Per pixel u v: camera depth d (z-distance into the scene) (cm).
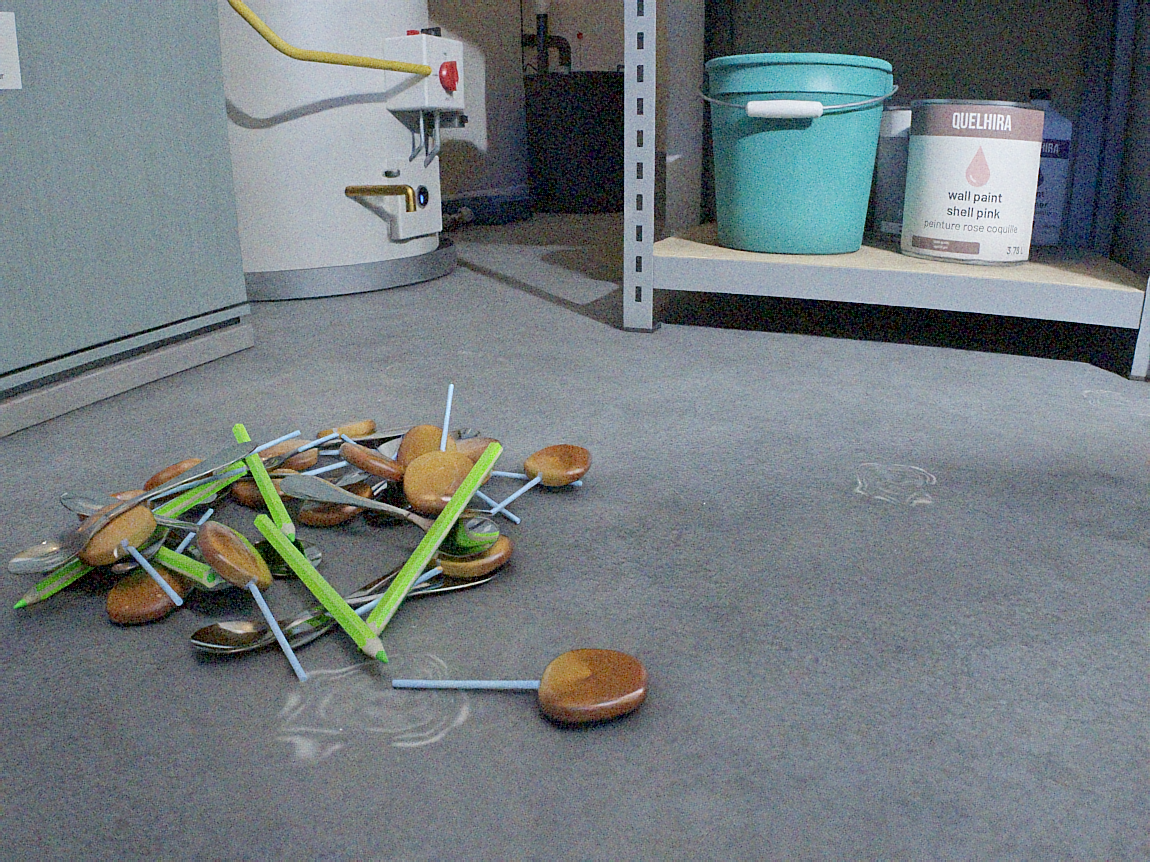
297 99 120.0
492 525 45.0
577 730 32.6
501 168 287.5
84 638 38.3
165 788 28.9
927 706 33.0
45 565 39.2
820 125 89.5
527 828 27.6
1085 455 59.7
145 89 76.6
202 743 31.5
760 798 28.6
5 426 67.5
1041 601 40.3
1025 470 57.2
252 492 53.3
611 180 270.4
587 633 39.3
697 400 74.3
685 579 44.0
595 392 77.1
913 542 47.2
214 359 91.8
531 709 33.9
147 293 81.3
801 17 121.6
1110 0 101.5
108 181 74.5
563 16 298.7
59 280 71.0
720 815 27.9
